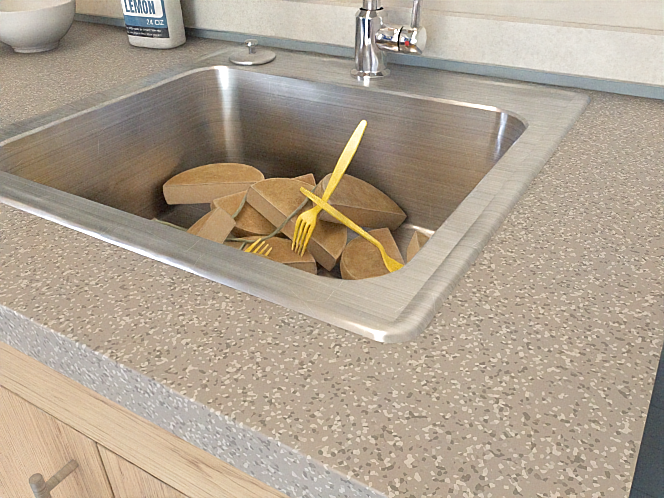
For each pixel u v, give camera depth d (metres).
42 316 0.384
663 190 0.506
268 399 0.319
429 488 0.271
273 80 0.820
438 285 0.394
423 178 0.761
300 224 0.711
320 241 0.706
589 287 0.395
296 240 0.725
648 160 0.556
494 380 0.327
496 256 0.428
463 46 0.775
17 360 0.537
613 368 0.332
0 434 0.672
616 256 0.424
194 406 0.322
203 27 0.983
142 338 0.364
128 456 0.508
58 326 0.375
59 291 0.407
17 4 0.997
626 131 0.616
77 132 0.703
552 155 0.571
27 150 0.655
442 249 0.434
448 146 0.726
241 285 0.402
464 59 0.782
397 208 0.778
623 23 0.680
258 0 0.903
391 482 0.275
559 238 0.446
